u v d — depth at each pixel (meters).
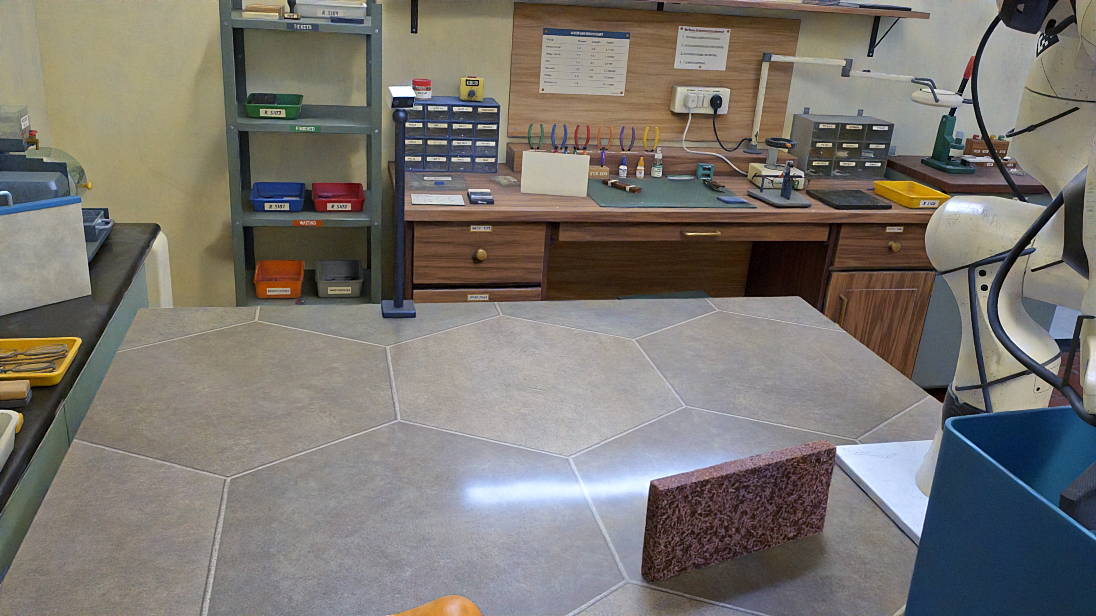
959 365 1.135
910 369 3.105
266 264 2.952
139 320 1.557
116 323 1.780
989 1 3.286
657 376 1.490
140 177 2.856
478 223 2.568
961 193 3.048
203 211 2.938
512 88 3.001
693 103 3.080
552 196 2.714
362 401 1.338
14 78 2.448
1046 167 0.985
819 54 3.214
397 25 2.862
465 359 1.500
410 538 1.037
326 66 2.859
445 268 2.595
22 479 1.234
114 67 2.726
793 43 3.163
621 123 3.129
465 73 2.963
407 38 2.883
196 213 2.935
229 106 2.499
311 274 3.030
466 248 2.587
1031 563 0.523
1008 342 0.612
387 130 2.974
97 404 1.275
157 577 0.945
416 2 2.764
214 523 1.038
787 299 1.886
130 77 2.745
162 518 1.040
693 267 3.379
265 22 2.444
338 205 2.741
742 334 1.687
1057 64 0.949
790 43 3.160
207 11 2.726
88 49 2.692
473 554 1.018
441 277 2.602
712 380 1.490
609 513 1.111
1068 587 0.498
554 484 1.164
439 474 1.167
